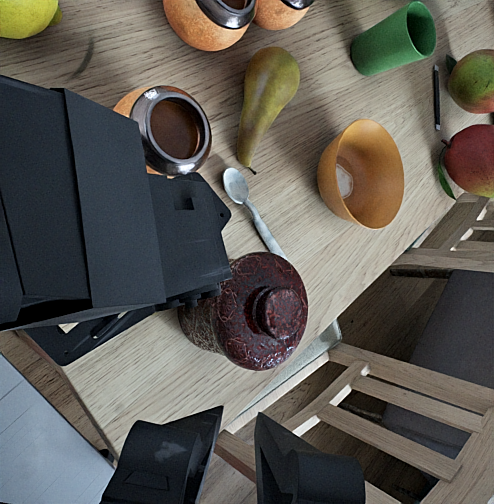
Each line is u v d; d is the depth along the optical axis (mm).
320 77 586
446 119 783
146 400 423
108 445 414
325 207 584
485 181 708
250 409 899
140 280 134
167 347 438
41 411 411
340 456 131
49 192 113
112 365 404
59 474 418
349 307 1743
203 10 393
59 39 385
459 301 1525
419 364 1428
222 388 476
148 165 357
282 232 536
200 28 408
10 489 393
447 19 796
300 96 562
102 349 399
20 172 106
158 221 151
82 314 129
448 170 748
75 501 426
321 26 591
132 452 122
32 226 106
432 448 1261
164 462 121
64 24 387
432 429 1239
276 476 145
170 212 158
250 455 763
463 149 708
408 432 1290
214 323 378
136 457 121
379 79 666
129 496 109
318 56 585
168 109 372
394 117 686
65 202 116
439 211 758
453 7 811
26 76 367
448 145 745
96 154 130
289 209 544
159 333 433
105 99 408
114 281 124
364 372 940
